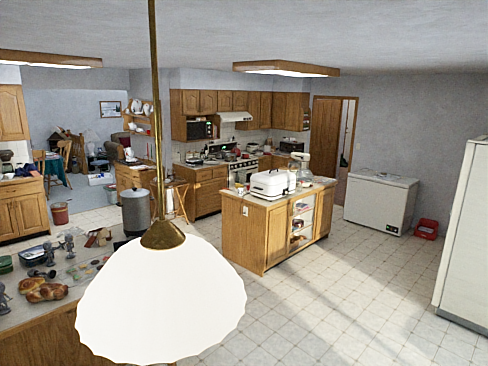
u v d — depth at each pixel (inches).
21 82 167.56
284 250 154.31
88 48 106.68
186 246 27.80
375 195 197.78
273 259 149.28
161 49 104.04
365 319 122.35
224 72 212.60
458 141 182.08
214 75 207.04
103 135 355.81
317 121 274.15
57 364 83.35
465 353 107.75
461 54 95.61
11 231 169.13
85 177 303.53
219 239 185.18
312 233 174.58
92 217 211.09
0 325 65.45
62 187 271.76
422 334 115.51
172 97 198.06
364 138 220.27
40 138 311.99
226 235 160.86
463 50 87.39
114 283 25.23
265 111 250.77
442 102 184.02
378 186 195.40
